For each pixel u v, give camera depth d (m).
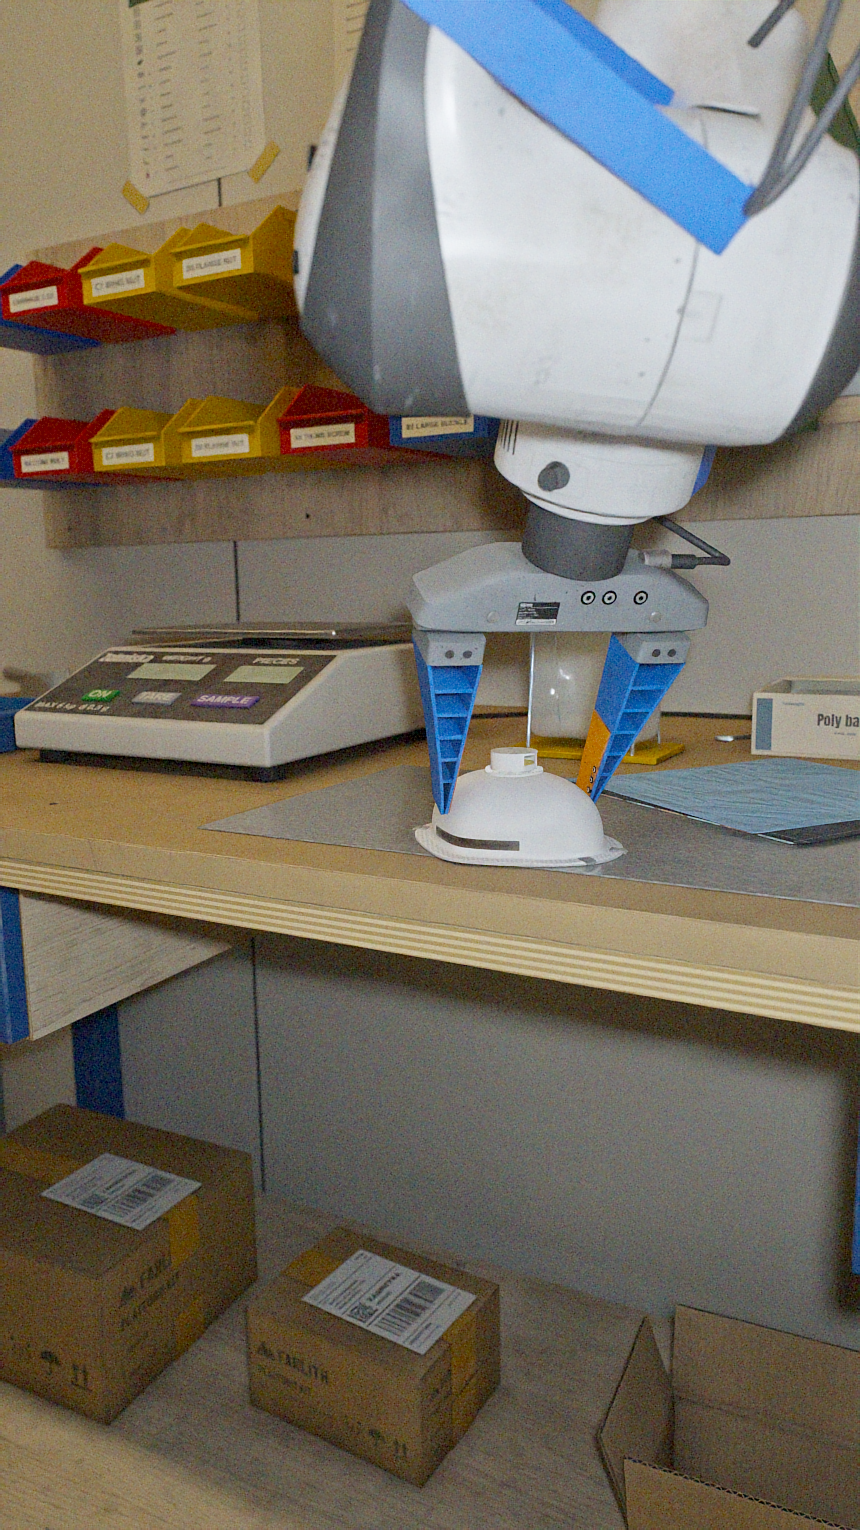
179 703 0.830
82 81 1.411
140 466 1.190
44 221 1.478
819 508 1.041
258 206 1.289
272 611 1.392
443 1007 1.357
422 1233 1.426
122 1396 1.109
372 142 0.287
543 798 0.544
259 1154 1.547
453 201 0.293
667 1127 1.235
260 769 0.784
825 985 0.428
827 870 0.517
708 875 0.511
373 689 0.883
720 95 0.323
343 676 0.842
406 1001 1.383
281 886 0.552
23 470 1.275
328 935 0.543
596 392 0.328
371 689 0.880
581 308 0.306
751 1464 0.953
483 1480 1.021
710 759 0.849
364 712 0.873
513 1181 1.346
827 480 1.034
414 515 1.251
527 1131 1.325
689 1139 1.224
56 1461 1.051
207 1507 0.995
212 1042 1.558
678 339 0.312
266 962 1.485
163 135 1.361
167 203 1.376
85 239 1.423
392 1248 1.188
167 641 1.485
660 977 0.461
